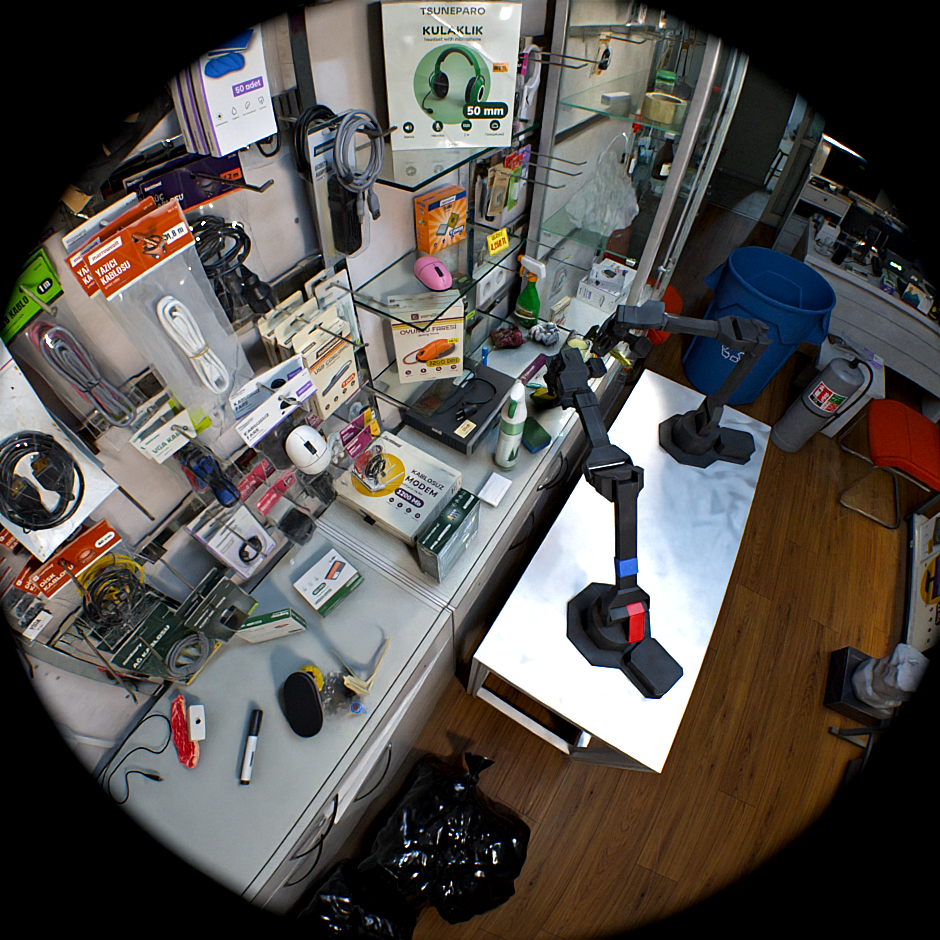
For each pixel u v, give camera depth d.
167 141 0.395
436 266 0.807
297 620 0.823
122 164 0.366
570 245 1.644
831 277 2.434
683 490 1.253
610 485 0.840
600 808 1.464
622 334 1.089
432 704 1.483
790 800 1.443
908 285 2.160
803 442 2.367
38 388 0.415
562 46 0.856
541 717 1.646
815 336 2.145
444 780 1.318
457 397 1.178
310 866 0.961
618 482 0.819
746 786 1.491
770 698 1.683
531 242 1.293
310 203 0.628
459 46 0.525
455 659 1.445
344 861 1.277
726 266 2.269
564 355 0.976
